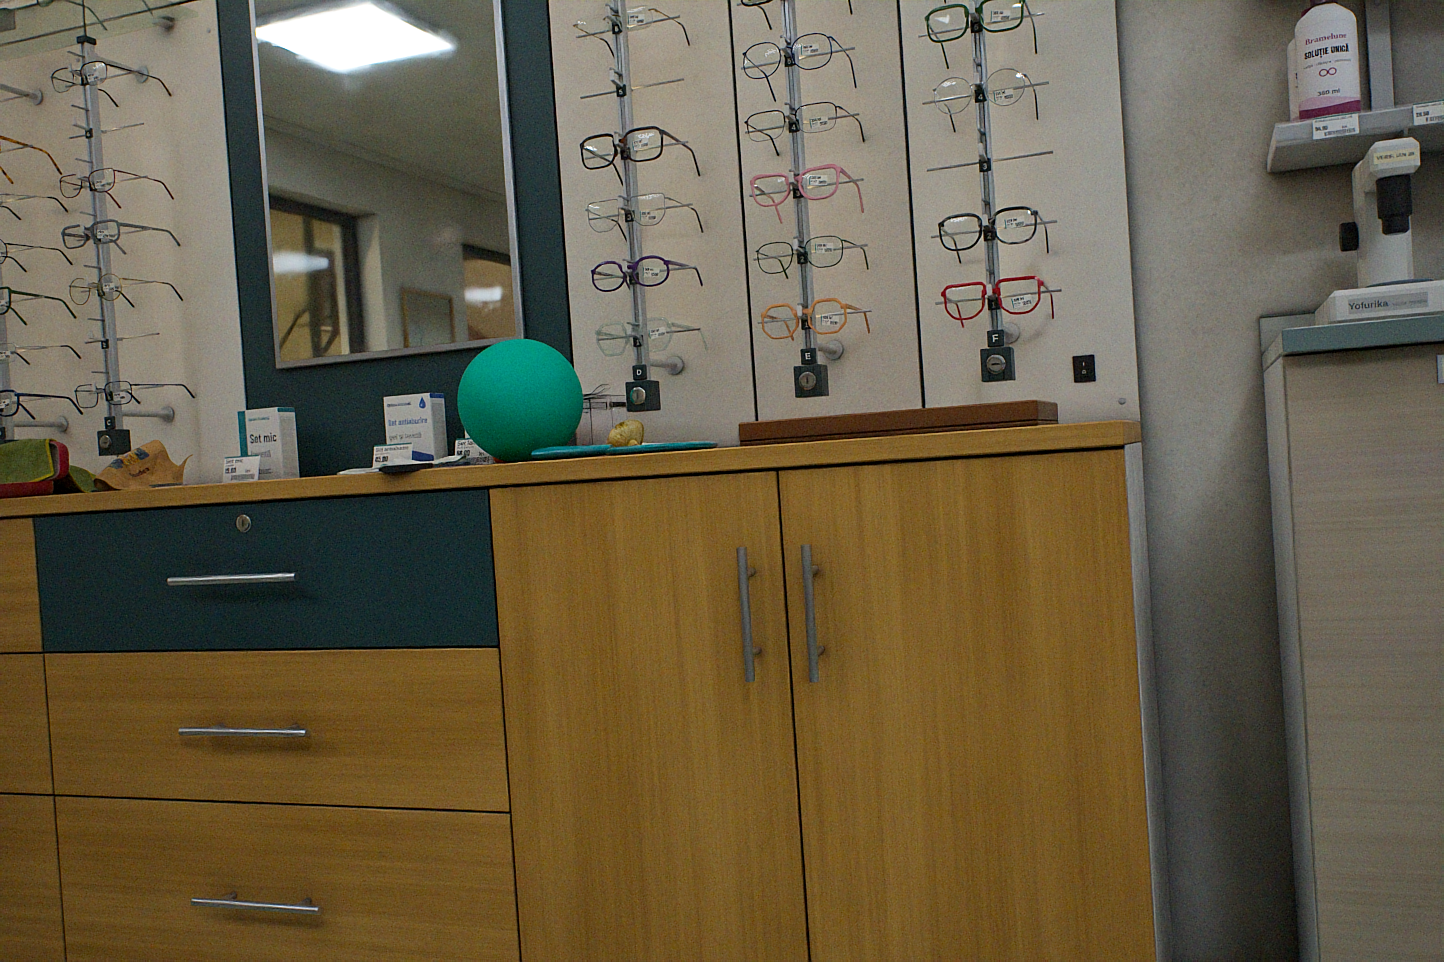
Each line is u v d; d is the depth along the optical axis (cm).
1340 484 130.1
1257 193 172.1
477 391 177.4
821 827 152.9
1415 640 128.2
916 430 148.3
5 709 199.0
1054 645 142.5
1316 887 132.4
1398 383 127.9
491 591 167.6
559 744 165.0
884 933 150.7
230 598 182.8
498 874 168.9
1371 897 130.5
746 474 154.5
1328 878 131.9
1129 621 139.6
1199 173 174.5
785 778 154.3
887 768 149.8
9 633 198.1
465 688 169.6
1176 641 177.9
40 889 197.8
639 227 189.0
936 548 146.7
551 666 164.9
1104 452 139.8
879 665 149.6
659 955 161.1
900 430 149.1
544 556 164.7
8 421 233.9
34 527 195.8
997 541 144.2
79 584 192.7
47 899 197.4
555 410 178.4
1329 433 130.2
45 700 196.1
